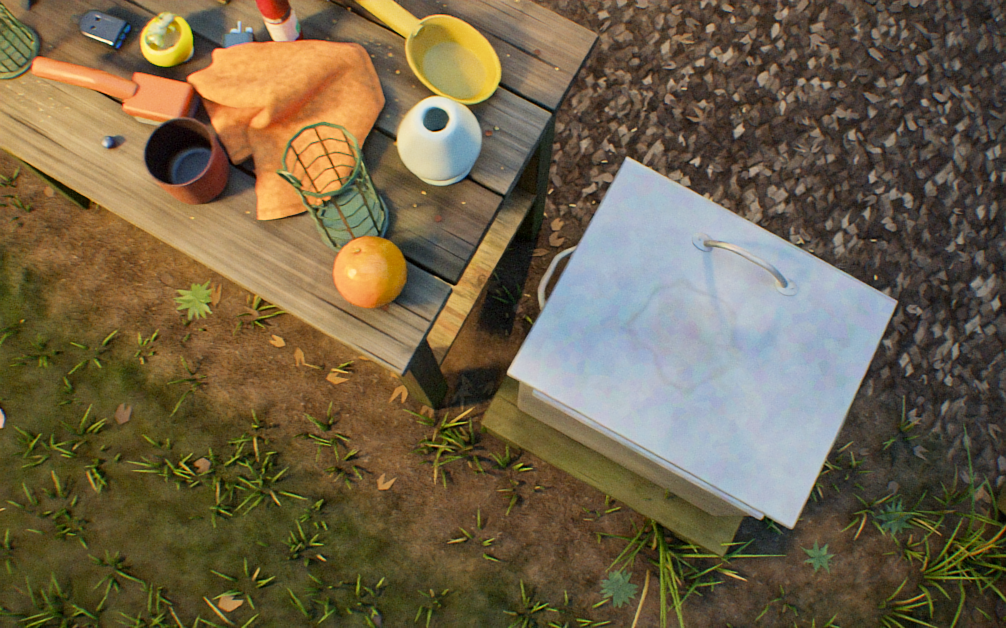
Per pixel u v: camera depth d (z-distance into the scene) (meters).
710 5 2.007
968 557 1.767
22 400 1.805
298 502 1.772
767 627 1.736
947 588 1.754
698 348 1.287
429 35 1.158
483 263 1.589
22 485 1.769
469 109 1.156
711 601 1.745
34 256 1.867
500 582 1.747
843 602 1.747
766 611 1.742
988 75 1.986
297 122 1.120
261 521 1.764
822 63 1.982
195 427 1.800
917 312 1.867
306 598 1.736
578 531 1.769
